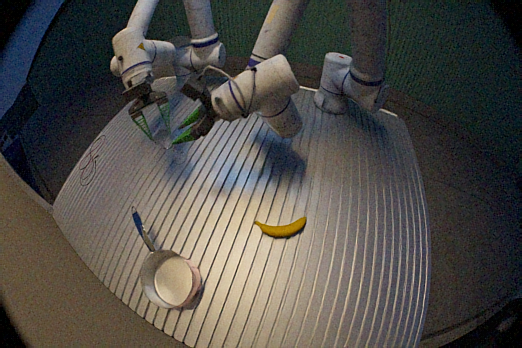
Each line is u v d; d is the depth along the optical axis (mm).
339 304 410
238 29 2283
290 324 394
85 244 476
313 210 580
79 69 3261
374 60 463
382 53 433
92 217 546
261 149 744
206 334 366
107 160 723
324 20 1853
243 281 460
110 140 814
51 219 473
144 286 377
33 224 252
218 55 846
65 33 1814
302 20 1950
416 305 359
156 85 1141
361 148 736
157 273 455
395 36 1587
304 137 767
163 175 670
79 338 96
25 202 277
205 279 460
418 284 404
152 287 413
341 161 693
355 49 473
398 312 361
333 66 685
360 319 374
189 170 675
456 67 1307
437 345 485
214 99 377
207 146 756
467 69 1169
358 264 472
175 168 685
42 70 2996
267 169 673
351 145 748
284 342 361
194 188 630
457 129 2091
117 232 522
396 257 468
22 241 129
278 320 397
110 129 876
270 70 337
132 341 215
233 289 447
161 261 476
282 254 515
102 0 1429
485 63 760
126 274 441
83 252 459
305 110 879
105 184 641
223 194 617
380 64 478
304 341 355
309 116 851
